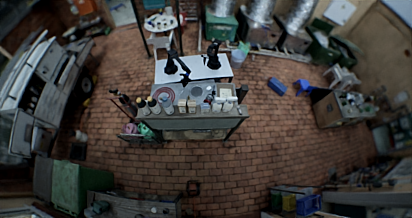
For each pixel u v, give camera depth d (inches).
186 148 92.51
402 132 87.76
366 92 112.69
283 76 121.61
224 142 95.30
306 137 99.43
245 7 122.60
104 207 41.08
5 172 39.90
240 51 111.40
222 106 54.17
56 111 61.24
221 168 88.75
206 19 118.43
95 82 108.58
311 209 48.08
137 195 68.13
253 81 116.04
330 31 124.45
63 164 44.36
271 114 105.27
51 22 82.72
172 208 49.52
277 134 99.25
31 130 37.92
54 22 87.18
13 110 31.37
